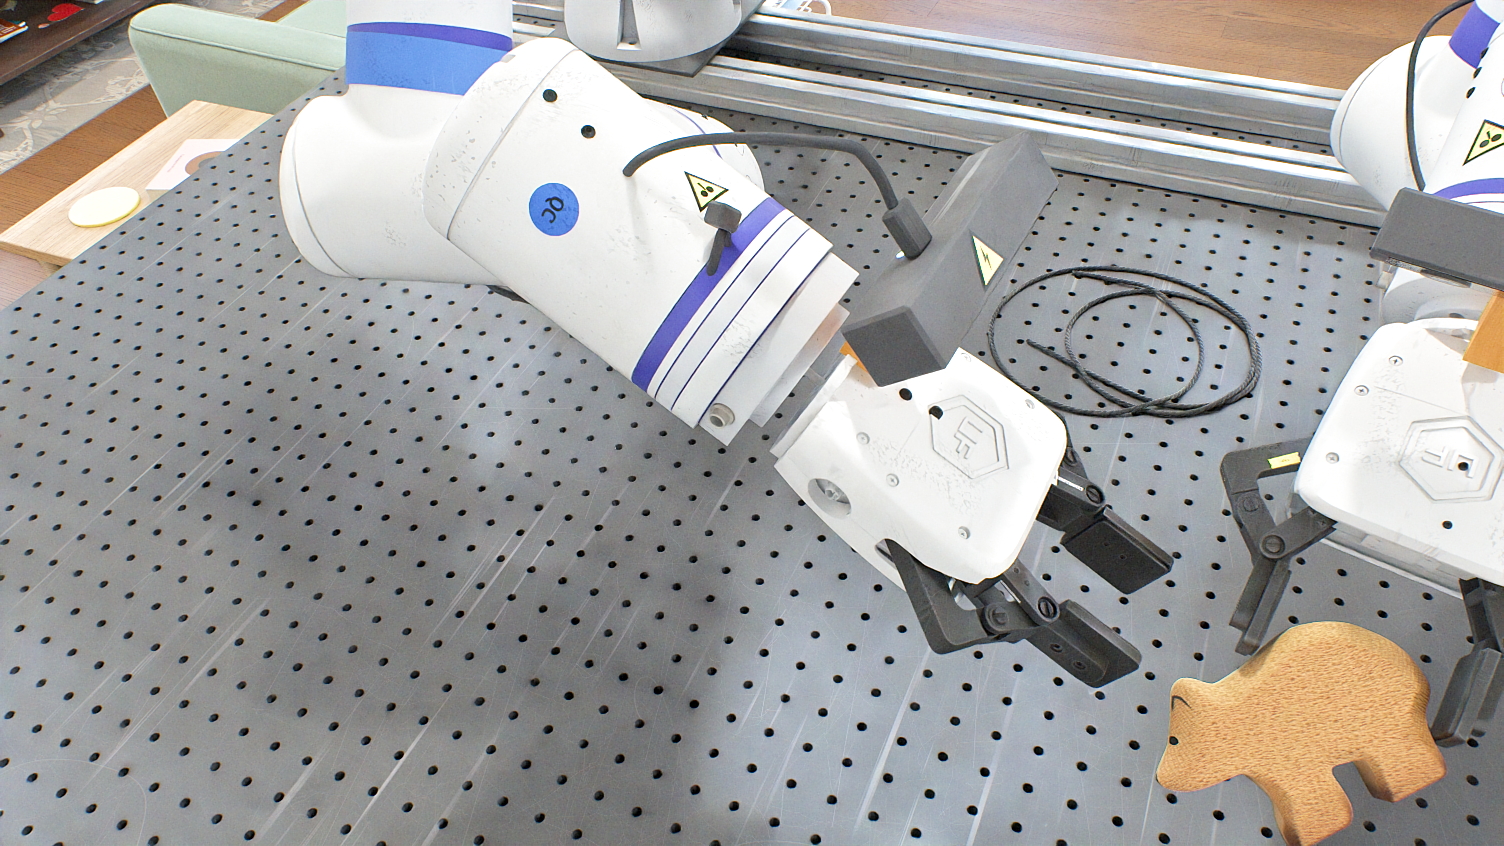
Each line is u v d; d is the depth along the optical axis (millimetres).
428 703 685
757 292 423
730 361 426
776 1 2577
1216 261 951
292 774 656
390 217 563
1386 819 600
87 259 1048
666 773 643
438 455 837
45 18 3046
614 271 425
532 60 431
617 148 427
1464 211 404
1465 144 506
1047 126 1045
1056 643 447
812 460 435
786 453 444
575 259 428
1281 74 2726
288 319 966
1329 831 449
